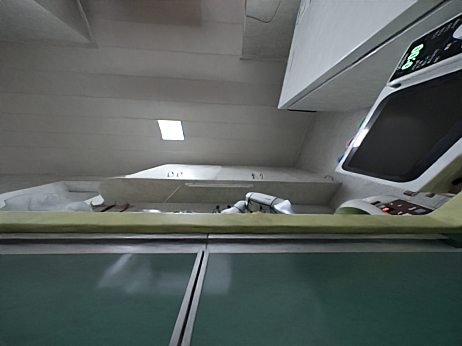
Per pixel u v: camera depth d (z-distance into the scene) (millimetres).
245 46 1048
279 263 159
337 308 116
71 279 132
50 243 190
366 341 97
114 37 1076
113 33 1063
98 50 1118
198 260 158
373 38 303
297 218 230
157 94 1314
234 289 129
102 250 167
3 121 1419
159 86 1276
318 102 743
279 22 835
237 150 1691
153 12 1005
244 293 125
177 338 95
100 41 1088
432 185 270
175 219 214
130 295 120
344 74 454
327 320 108
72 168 1779
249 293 126
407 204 407
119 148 1632
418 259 172
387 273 151
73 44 1077
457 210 226
